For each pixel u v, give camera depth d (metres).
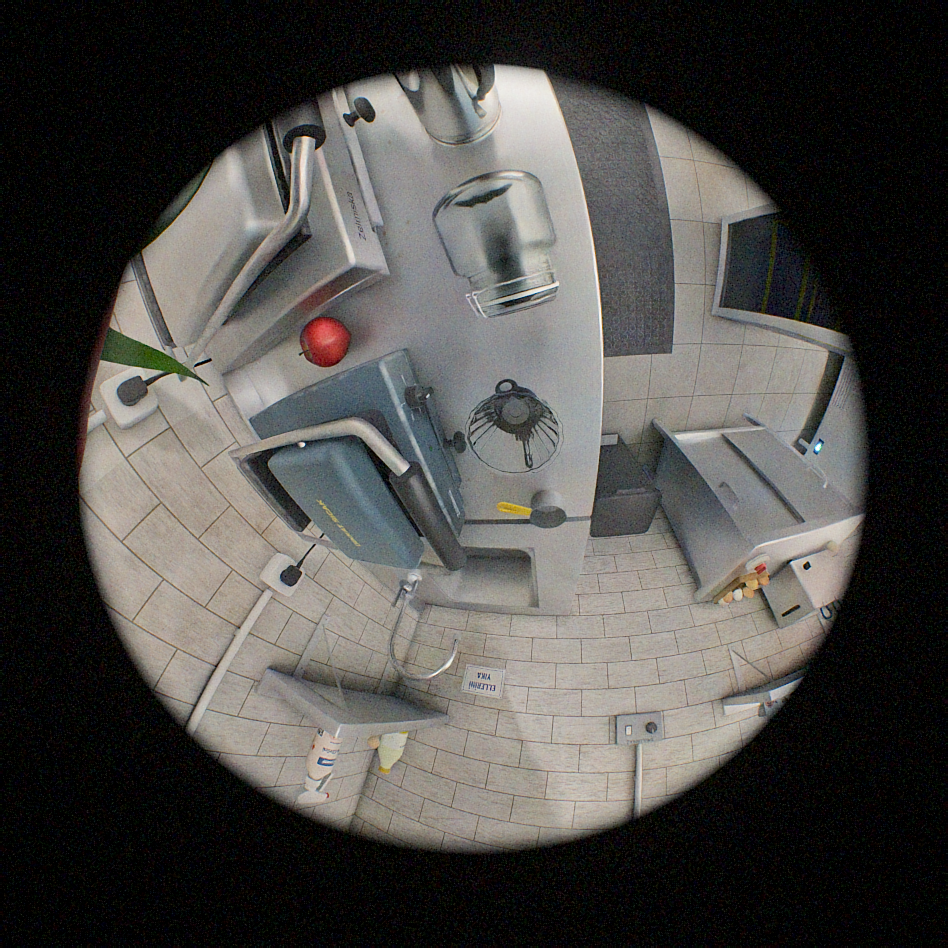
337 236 0.136
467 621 0.904
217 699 0.180
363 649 0.608
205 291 0.105
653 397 1.036
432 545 0.214
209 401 0.303
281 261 0.148
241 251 0.091
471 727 0.536
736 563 0.460
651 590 0.770
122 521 0.137
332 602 0.549
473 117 0.088
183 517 0.243
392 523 0.245
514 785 0.341
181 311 0.115
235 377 0.344
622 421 1.165
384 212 0.185
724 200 0.355
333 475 0.188
